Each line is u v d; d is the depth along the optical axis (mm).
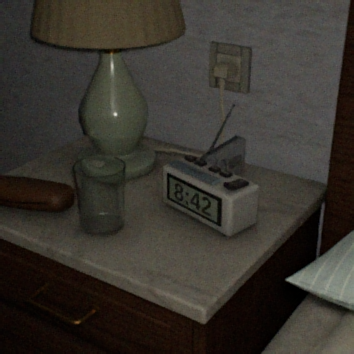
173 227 891
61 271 892
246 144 1097
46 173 1054
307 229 1002
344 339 578
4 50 1368
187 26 1078
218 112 1106
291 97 1014
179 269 797
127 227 892
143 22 884
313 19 947
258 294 889
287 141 1048
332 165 947
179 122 1165
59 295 909
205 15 1050
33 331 951
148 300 776
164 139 1201
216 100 1099
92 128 1009
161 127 1194
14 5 1299
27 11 1284
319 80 977
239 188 852
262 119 1060
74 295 888
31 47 1317
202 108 1123
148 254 828
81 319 850
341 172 943
